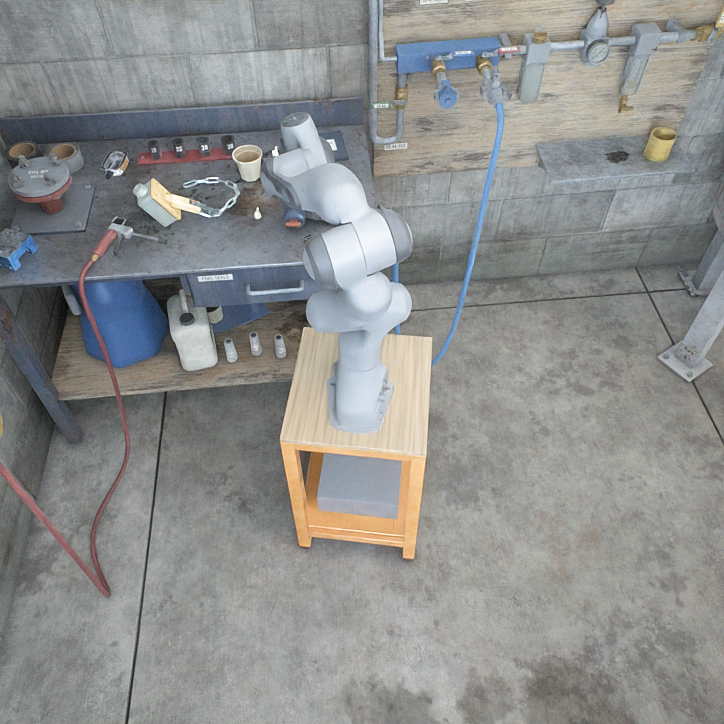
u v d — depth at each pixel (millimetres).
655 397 2730
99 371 2532
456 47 2164
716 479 2505
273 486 2525
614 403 2716
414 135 2506
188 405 2761
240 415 2724
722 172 2794
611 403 2717
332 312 1587
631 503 2453
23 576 2349
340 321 1583
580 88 2420
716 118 2594
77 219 2117
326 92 2372
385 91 2363
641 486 2493
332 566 2334
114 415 2742
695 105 2543
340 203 1338
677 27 2219
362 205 1357
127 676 2144
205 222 2113
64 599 2296
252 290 2085
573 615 2219
